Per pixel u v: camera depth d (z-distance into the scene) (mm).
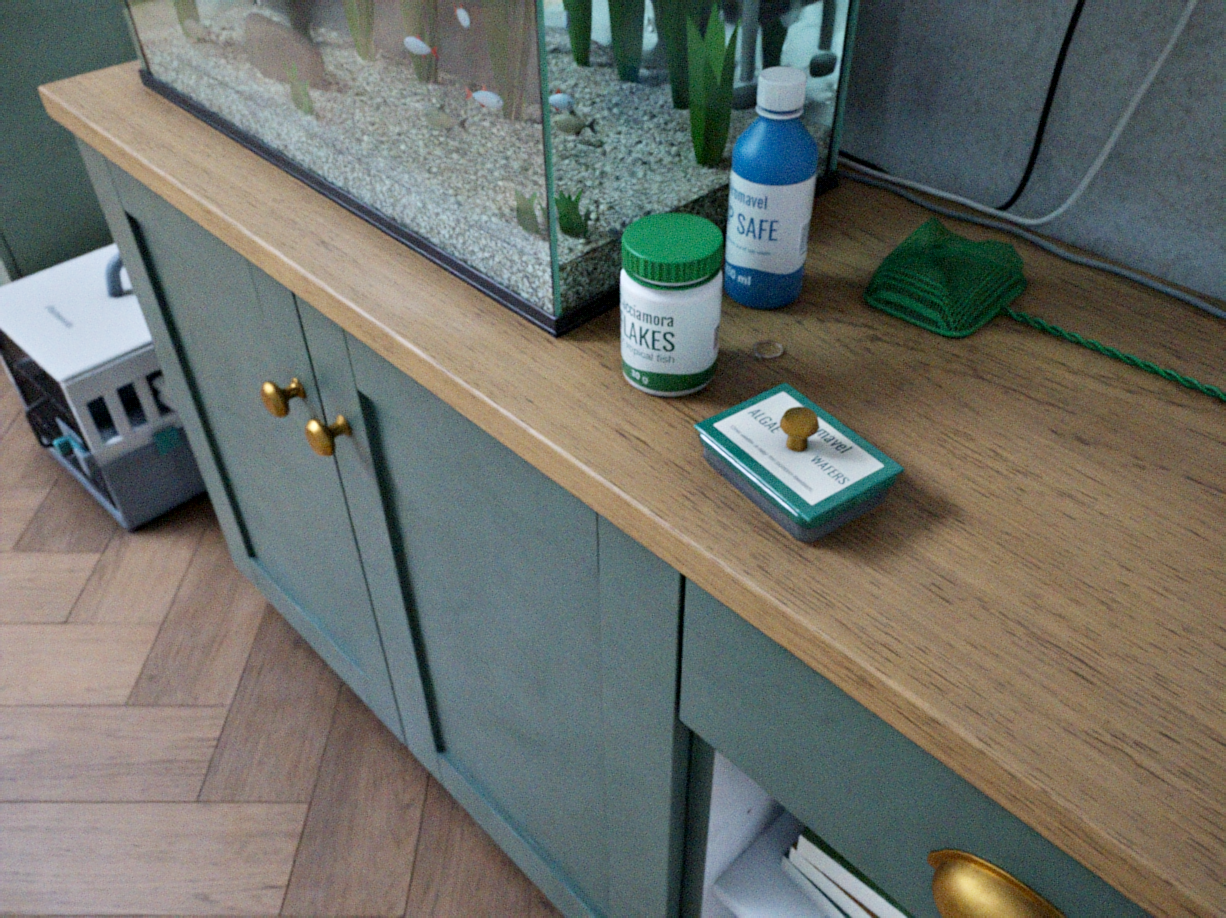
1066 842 446
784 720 590
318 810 1280
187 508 1685
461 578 877
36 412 1755
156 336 1196
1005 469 592
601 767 846
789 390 608
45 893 1211
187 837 1258
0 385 1940
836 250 776
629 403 642
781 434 577
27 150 1730
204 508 1685
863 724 535
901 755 524
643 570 627
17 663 1458
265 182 872
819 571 535
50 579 1575
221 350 1068
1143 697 476
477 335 700
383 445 865
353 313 732
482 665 941
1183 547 545
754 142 651
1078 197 757
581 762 874
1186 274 754
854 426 622
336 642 1279
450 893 1199
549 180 625
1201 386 637
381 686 1201
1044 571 533
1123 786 442
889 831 564
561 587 742
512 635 853
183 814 1280
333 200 841
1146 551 543
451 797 1290
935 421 625
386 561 976
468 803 1163
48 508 1691
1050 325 691
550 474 630
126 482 1591
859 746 547
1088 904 473
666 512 570
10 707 1403
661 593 624
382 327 711
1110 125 744
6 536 1645
